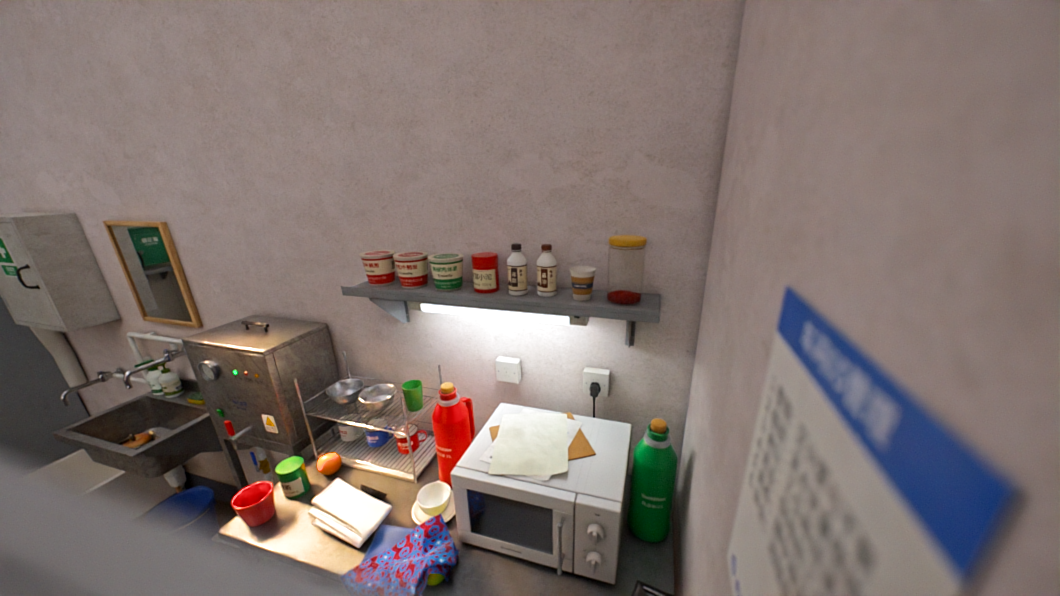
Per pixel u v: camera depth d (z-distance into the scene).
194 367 1.466
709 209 1.015
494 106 1.088
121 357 2.141
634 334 1.193
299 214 1.426
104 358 2.199
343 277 1.467
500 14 1.004
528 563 1.059
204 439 1.812
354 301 1.492
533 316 1.127
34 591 0.075
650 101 0.971
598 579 0.995
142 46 1.378
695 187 1.007
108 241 1.820
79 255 1.844
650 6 0.905
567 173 1.091
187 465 2.340
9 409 2.167
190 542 0.082
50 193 1.826
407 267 1.189
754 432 0.478
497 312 1.159
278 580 0.074
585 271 1.105
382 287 1.246
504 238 1.216
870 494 0.232
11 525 0.087
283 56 1.228
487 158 1.145
